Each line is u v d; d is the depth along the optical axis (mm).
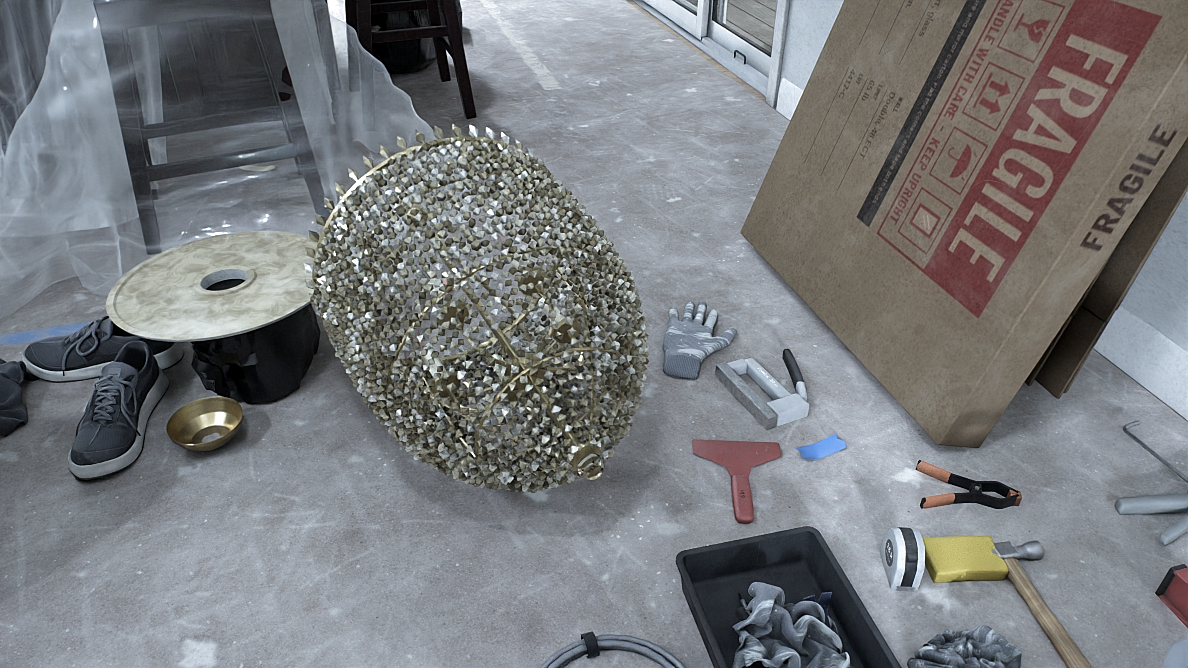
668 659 1111
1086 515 1343
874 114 1666
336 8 3948
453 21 2592
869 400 1580
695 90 3011
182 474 1403
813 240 1794
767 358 1687
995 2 1421
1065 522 1330
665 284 1917
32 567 1236
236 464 1424
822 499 1370
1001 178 1372
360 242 1255
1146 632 1159
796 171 1875
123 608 1180
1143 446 1445
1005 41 1393
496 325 1122
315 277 1382
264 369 1509
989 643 1103
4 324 1763
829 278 1733
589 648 1118
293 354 1542
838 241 1721
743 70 3175
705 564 1211
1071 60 1275
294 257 1626
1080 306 1545
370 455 1446
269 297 1498
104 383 1450
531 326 1774
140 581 1219
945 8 1524
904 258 1549
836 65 1790
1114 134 1198
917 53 1577
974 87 1443
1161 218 1404
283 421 1517
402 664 1115
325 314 1359
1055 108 1293
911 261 1532
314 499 1360
